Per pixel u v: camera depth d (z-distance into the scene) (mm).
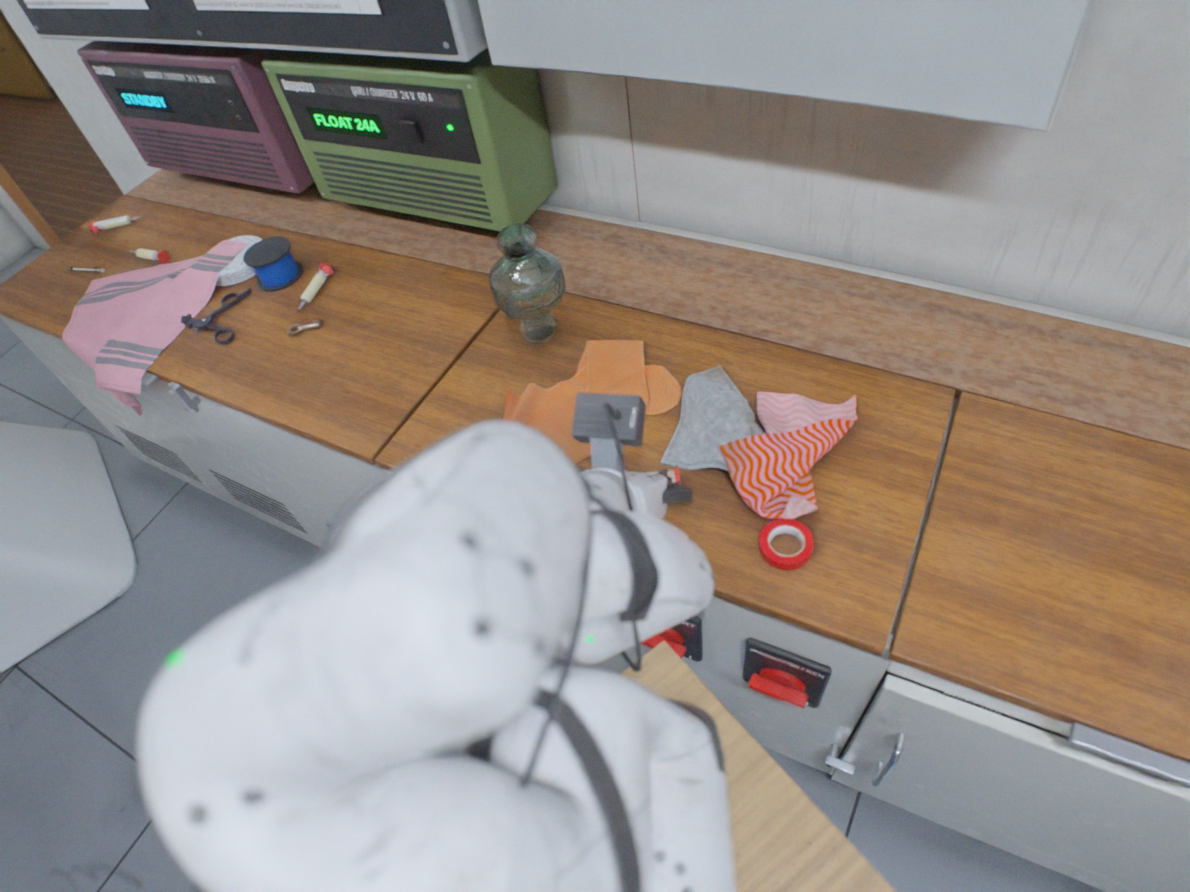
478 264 1250
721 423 900
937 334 1023
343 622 233
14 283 1420
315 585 252
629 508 647
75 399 2109
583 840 333
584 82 1115
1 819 1311
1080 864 938
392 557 237
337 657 232
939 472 880
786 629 832
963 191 971
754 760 740
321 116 1196
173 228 1474
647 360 1051
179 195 1568
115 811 1304
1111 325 998
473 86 1013
